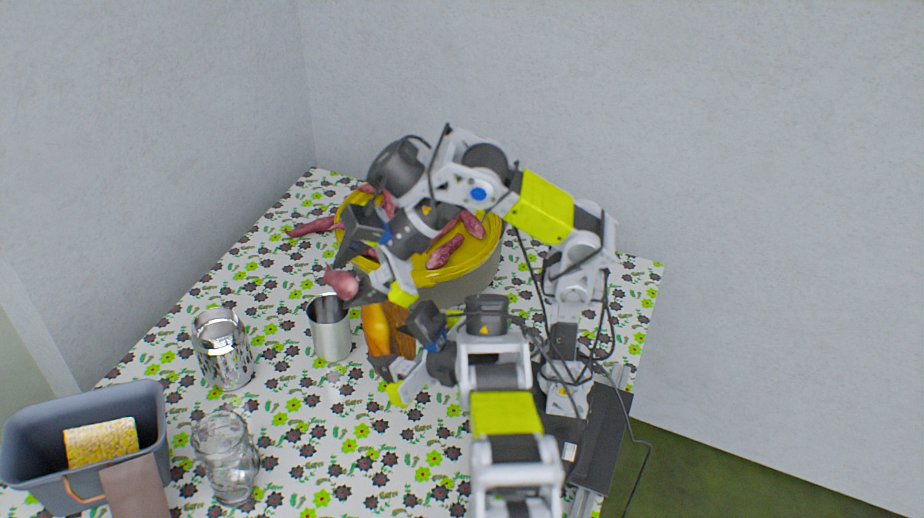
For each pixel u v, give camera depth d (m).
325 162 1.879
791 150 1.340
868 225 1.371
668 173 1.479
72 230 1.187
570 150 1.542
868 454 1.744
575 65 1.411
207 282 1.391
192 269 1.525
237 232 1.642
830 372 1.633
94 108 1.154
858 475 1.803
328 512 1.044
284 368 1.240
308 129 1.799
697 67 1.314
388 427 1.158
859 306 1.492
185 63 1.318
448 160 0.816
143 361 1.240
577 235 0.831
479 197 0.801
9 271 1.115
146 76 1.238
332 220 1.503
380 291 0.863
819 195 1.374
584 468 1.064
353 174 1.865
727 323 1.666
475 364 0.806
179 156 1.379
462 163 0.826
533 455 0.652
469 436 1.151
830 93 1.247
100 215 1.235
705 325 1.697
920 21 1.122
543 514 0.636
